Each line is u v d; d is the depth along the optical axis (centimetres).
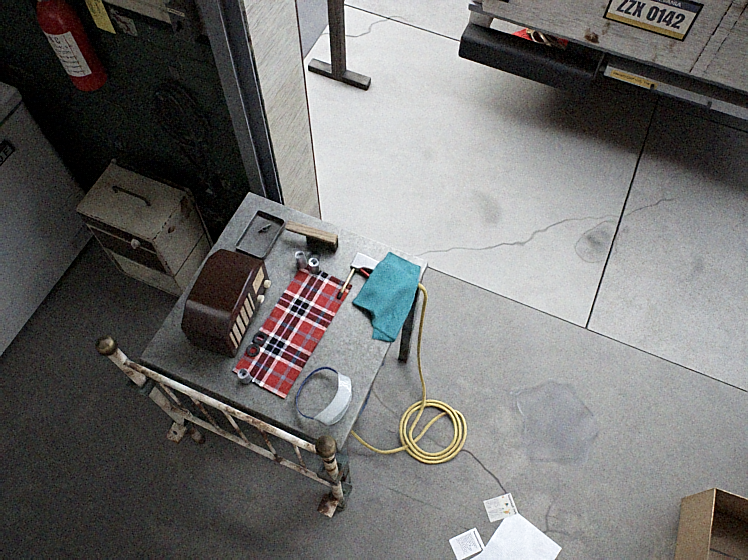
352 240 192.9
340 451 164.9
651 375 257.9
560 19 258.9
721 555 226.8
